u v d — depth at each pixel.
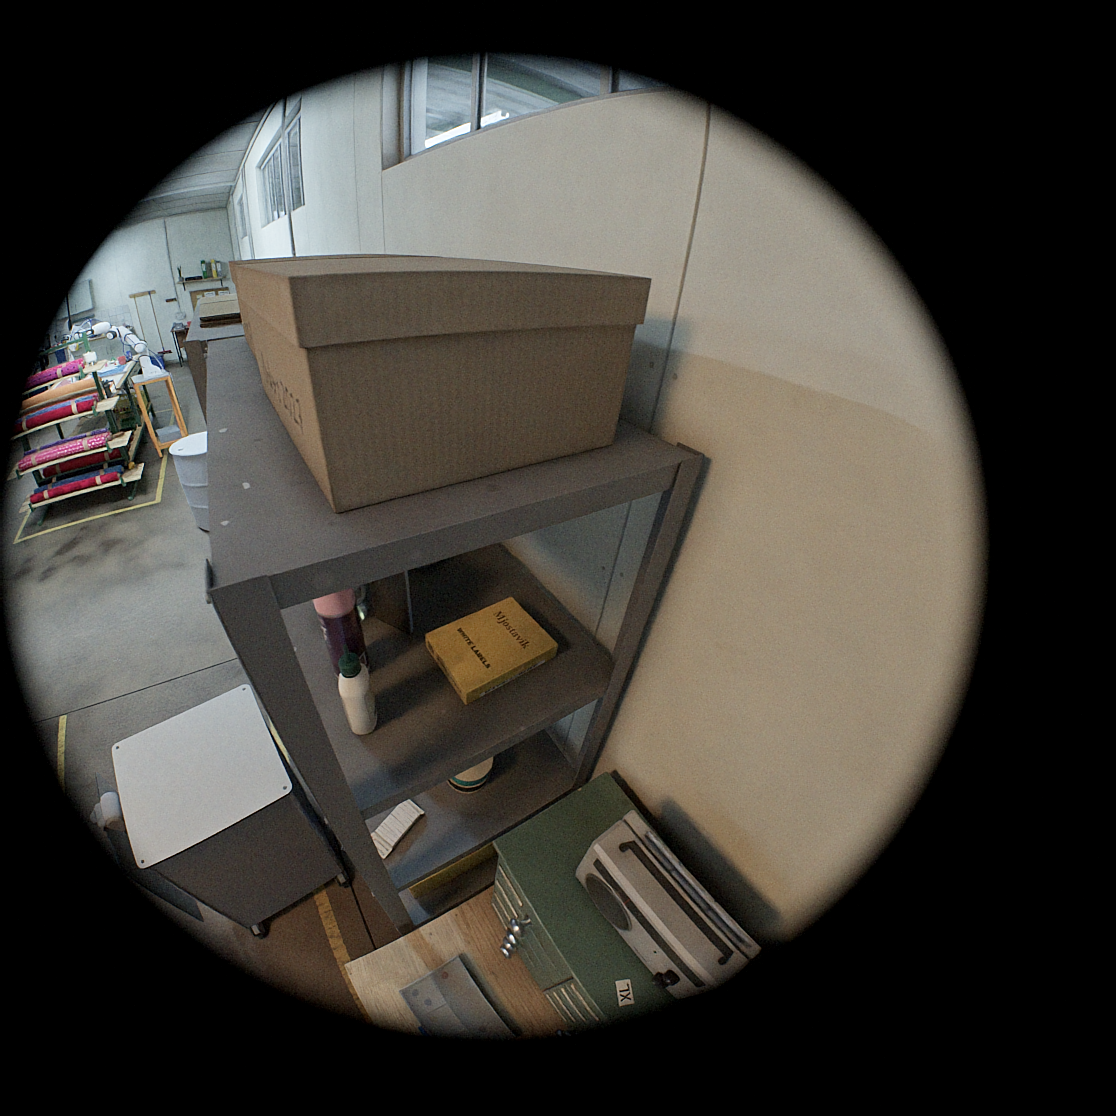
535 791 0.840
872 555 0.334
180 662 2.415
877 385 0.296
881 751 0.355
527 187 0.561
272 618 0.274
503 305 0.297
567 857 0.638
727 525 0.456
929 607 0.299
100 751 1.898
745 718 0.497
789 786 0.459
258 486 0.349
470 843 0.755
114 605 2.747
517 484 0.369
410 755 0.532
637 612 0.547
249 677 0.289
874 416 0.305
